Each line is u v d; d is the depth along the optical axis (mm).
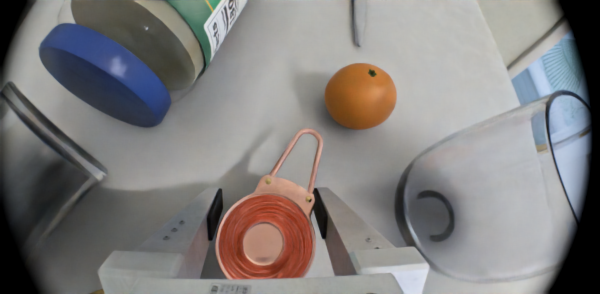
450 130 225
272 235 167
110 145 174
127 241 152
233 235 151
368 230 110
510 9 551
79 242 147
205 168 179
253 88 211
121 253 81
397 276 81
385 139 210
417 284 83
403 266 82
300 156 193
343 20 260
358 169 196
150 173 171
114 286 74
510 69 728
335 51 241
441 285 170
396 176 199
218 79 209
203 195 141
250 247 162
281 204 150
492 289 173
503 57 704
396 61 248
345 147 202
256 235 165
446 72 254
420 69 249
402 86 236
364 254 88
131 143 177
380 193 191
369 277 71
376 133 211
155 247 92
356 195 188
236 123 196
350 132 208
